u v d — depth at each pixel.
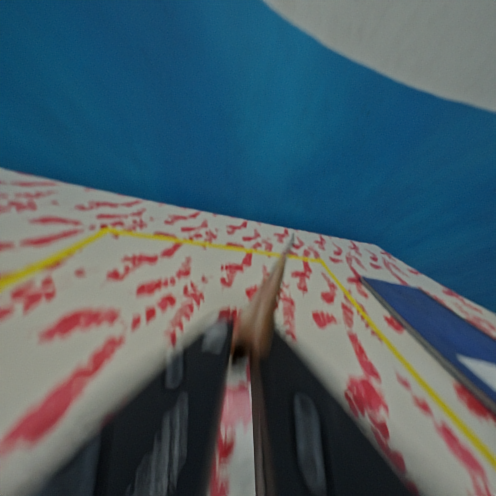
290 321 0.210
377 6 0.304
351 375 0.177
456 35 0.341
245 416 0.129
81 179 0.458
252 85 0.340
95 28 0.299
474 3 0.324
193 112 0.363
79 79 0.334
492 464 0.165
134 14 0.290
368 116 0.396
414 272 0.484
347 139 0.425
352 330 0.228
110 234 0.262
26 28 0.306
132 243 0.257
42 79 0.337
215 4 0.284
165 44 0.305
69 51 0.315
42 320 0.151
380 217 0.636
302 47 0.316
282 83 0.342
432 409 0.180
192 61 0.316
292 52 0.318
